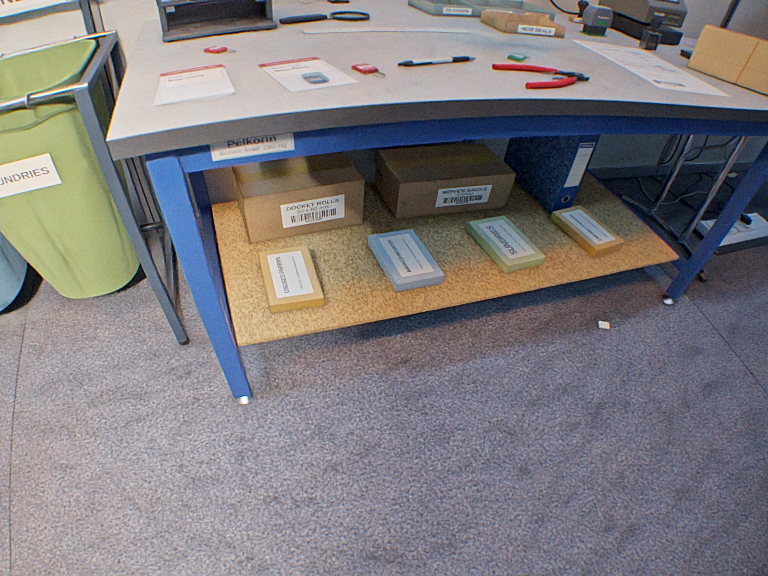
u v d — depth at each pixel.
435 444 1.035
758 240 1.579
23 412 1.071
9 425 1.041
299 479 0.979
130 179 1.343
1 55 0.857
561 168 1.240
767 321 1.266
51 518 0.879
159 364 1.191
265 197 1.143
